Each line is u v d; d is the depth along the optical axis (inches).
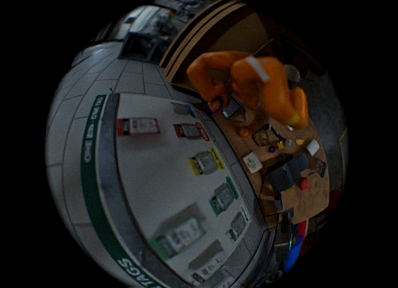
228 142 29.65
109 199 5.68
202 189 13.80
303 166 11.11
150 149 12.21
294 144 14.06
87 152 5.93
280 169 13.97
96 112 8.32
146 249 4.75
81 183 4.02
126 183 8.09
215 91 13.95
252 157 21.33
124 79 16.41
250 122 22.15
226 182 17.90
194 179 13.99
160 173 11.36
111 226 4.32
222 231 11.08
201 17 9.84
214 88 13.59
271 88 5.14
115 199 6.15
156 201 9.14
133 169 9.42
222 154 23.65
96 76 9.81
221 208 13.38
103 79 11.45
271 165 19.13
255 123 21.18
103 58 13.17
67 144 3.58
